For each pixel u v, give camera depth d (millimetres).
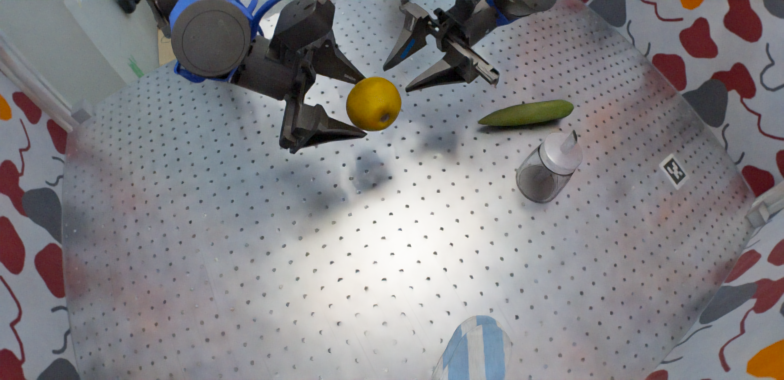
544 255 419
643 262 409
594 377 345
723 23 379
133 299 397
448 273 414
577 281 402
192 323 386
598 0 638
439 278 411
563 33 623
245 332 383
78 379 330
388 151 493
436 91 544
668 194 453
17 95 381
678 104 544
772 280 250
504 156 487
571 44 607
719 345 258
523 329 379
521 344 371
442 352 372
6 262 282
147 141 518
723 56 413
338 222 447
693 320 361
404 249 429
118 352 362
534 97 539
